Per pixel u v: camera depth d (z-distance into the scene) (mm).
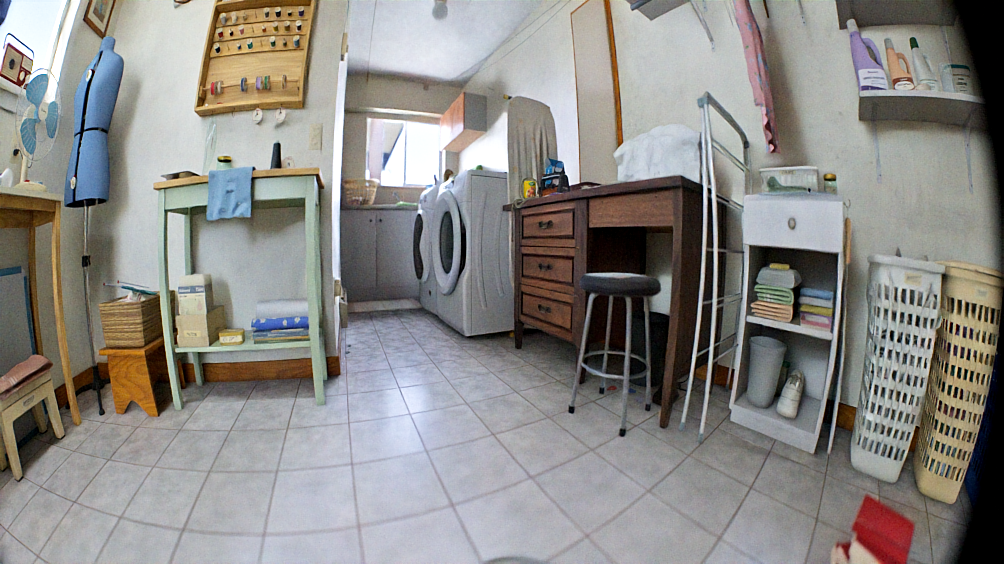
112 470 432
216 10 984
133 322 726
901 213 317
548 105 2491
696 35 1176
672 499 656
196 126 1081
